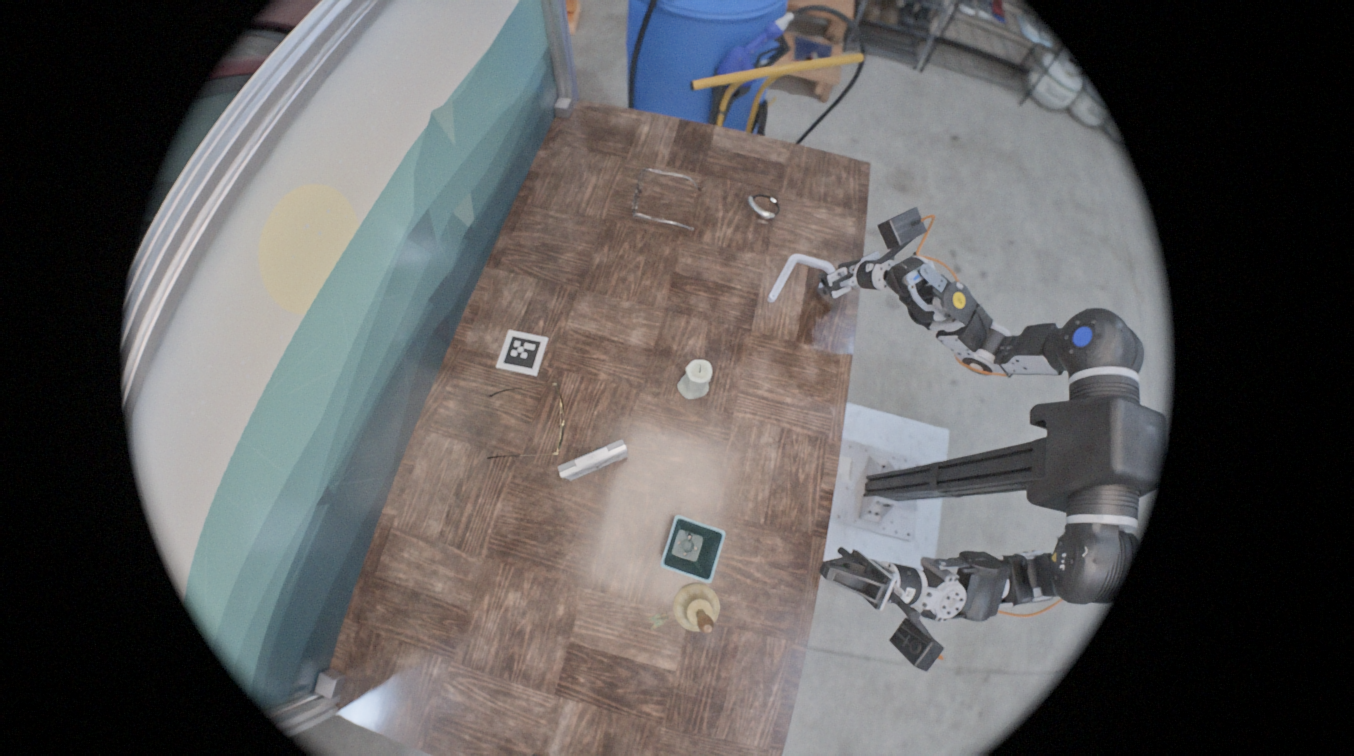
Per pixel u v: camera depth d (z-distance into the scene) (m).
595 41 2.405
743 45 1.269
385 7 0.508
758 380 0.921
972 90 2.360
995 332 0.757
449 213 0.809
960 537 1.571
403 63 0.578
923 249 1.977
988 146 2.211
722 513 0.835
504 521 0.825
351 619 0.759
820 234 1.039
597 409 0.897
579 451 0.869
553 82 1.077
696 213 1.053
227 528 0.476
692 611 0.728
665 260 1.011
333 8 0.408
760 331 0.957
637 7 1.267
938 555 1.550
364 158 0.568
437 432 0.877
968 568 0.597
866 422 1.234
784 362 0.934
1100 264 1.986
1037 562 0.583
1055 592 0.527
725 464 0.865
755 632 0.767
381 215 0.635
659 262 1.009
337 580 0.721
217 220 0.357
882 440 1.217
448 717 0.710
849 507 1.149
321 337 0.580
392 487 0.841
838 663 1.434
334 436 0.650
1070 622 1.448
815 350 0.944
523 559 0.804
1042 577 0.566
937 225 2.024
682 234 1.034
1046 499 0.545
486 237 0.973
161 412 0.368
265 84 0.378
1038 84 2.234
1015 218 2.055
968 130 2.244
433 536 0.813
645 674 0.743
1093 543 0.446
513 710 0.719
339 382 0.636
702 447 0.875
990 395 1.753
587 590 0.788
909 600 0.573
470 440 0.873
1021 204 2.087
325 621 0.702
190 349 0.393
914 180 2.110
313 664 0.678
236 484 0.483
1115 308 1.905
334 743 1.299
